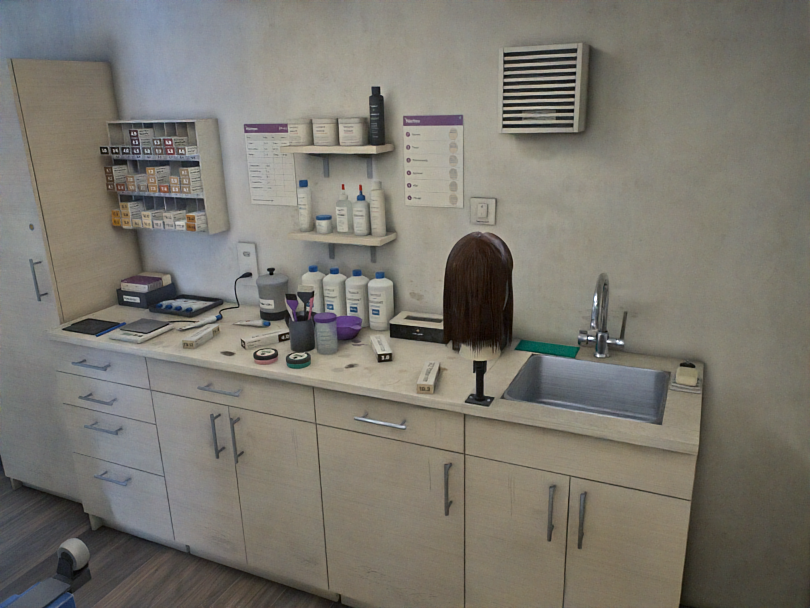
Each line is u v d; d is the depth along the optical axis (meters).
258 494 2.283
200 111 2.560
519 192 2.124
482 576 1.975
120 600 2.404
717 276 1.948
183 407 2.315
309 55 2.295
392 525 2.067
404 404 1.912
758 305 1.924
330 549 2.213
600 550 1.780
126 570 2.558
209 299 2.789
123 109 2.720
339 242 2.302
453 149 2.171
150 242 2.876
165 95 2.608
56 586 1.034
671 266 1.994
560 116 1.908
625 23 1.856
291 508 2.235
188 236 2.774
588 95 1.952
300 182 2.356
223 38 2.420
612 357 2.087
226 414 2.234
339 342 2.287
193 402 2.286
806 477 2.009
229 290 2.766
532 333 2.247
